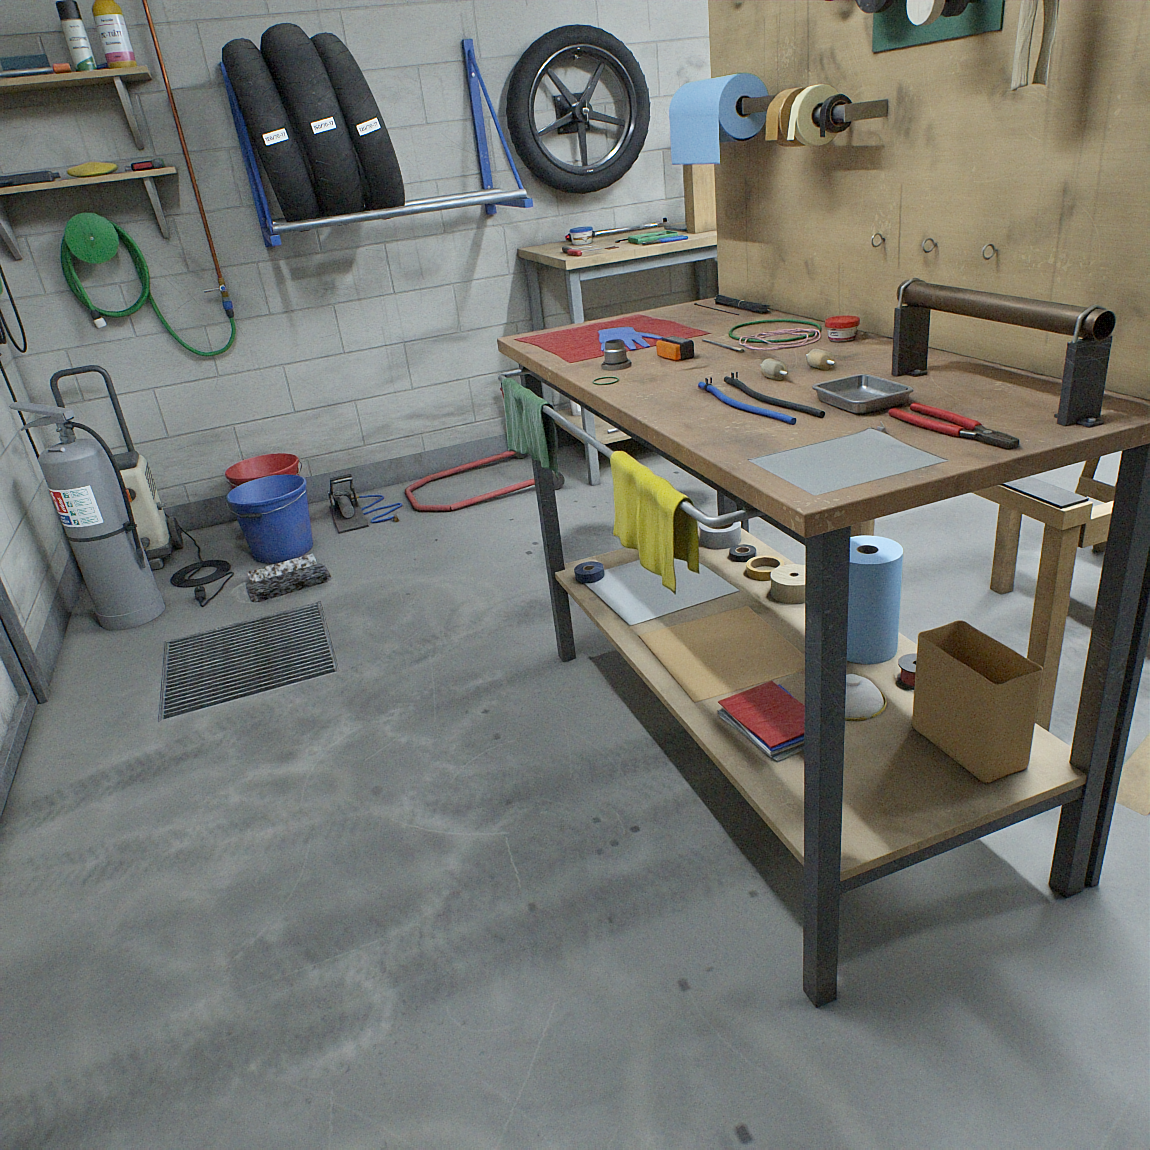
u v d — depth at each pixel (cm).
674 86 376.8
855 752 161.0
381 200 305.1
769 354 173.2
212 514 378.3
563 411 410.5
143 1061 152.9
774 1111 133.4
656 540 136.1
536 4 346.9
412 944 168.9
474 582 303.7
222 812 209.8
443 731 228.9
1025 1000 144.9
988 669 155.9
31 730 251.2
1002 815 145.5
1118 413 123.2
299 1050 151.5
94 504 283.4
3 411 300.8
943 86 146.4
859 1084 135.6
